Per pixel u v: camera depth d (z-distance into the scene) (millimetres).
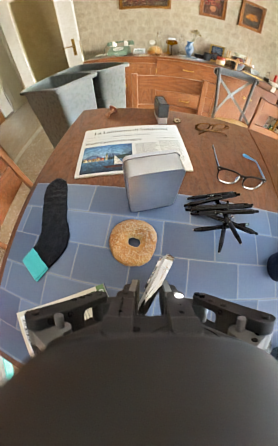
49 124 777
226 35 629
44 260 280
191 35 687
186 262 278
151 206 312
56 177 378
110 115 495
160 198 287
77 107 640
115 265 281
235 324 64
